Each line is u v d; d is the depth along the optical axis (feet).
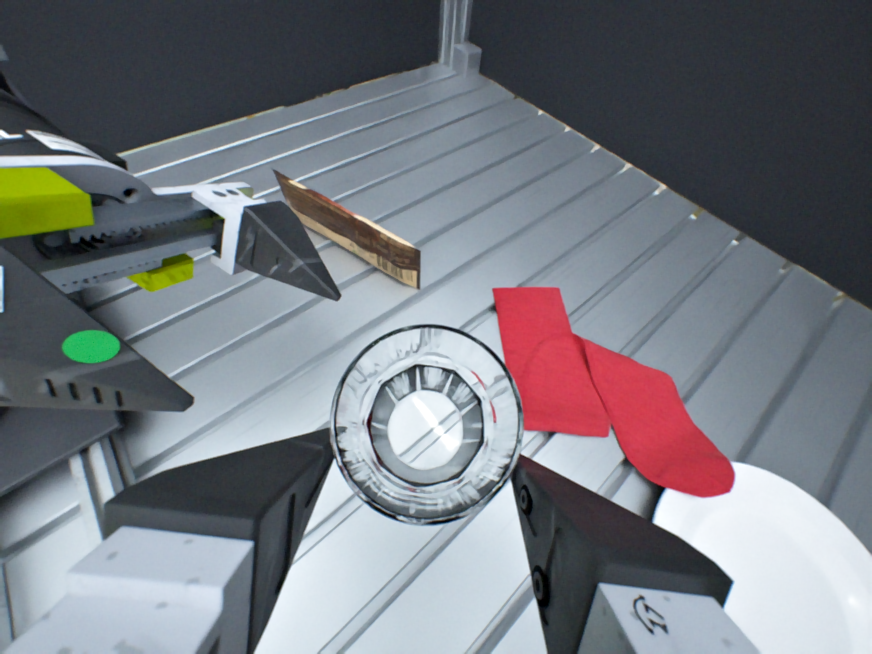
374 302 1.007
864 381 0.974
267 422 0.804
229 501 0.181
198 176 1.253
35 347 0.235
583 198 1.335
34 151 0.340
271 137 1.413
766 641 0.634
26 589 0.621
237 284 1.009
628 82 1.315
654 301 1.080
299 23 1.360
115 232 0.384
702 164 1.269
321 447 0.291
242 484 0.202
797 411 0.910
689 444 0.819
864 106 0.910
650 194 1.428
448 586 0.663
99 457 0.684
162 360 0.868
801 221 1.136
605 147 1.525
